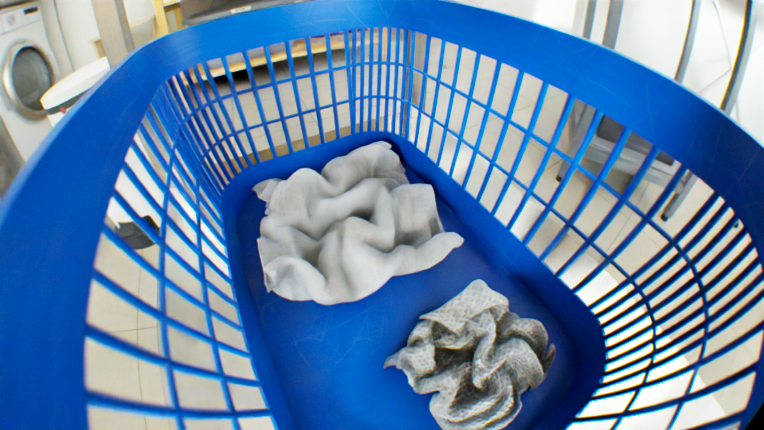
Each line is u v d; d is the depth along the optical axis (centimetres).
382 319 25.2
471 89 30.4
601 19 105.1
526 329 18.6
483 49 27.6
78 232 7.9
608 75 15.8
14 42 53.7
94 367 25.1
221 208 33.7
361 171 38.7
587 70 17.5
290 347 22.6
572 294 19.9
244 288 26.7
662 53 76.0
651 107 12.7
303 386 19.1
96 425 14.4
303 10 35.3
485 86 119.9
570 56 18.7
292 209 31.4
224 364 20.6
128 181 48.6
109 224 58.6
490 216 30.6
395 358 20.6
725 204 6.5
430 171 40.4
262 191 38.3
